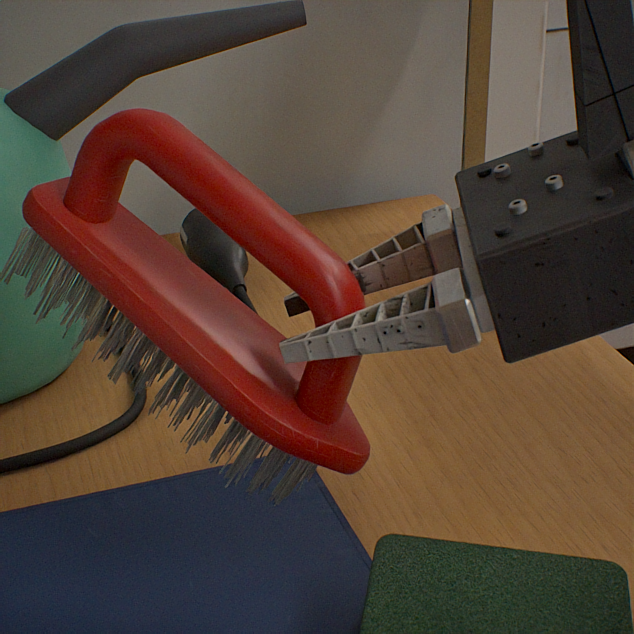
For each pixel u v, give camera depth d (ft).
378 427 2.025
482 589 1.492
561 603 1.474
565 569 1.531
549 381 2.150
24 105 2.037
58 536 1.765
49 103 2.036
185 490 1.861
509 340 1.405
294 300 1.604
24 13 2.489
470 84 2.901
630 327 7.733
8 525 1.788
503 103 6.625
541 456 1.950
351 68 2.776
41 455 1.932
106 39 2.036
